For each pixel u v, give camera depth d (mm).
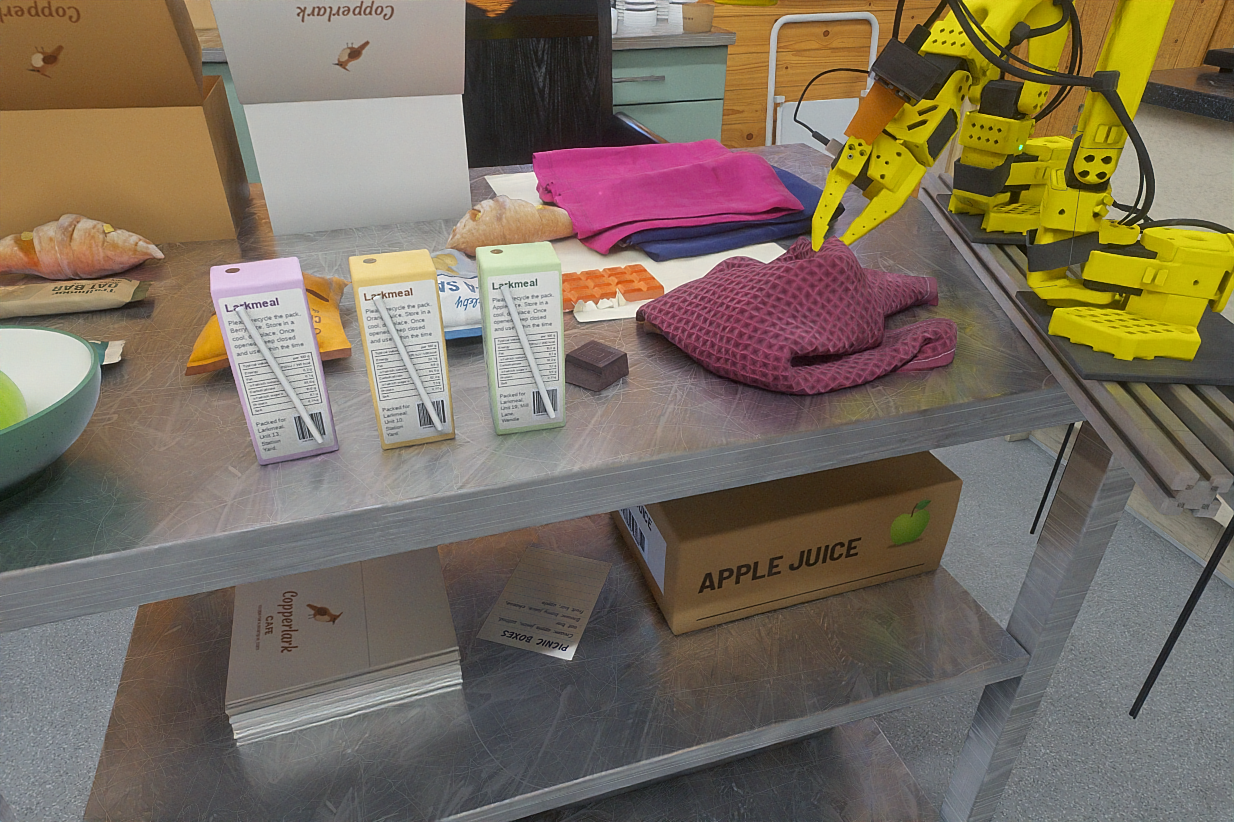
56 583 443
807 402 584
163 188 810
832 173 653
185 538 455
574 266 796
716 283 634
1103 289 591
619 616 877
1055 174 581
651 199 864
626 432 549
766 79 2771
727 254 827
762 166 913
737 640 850
